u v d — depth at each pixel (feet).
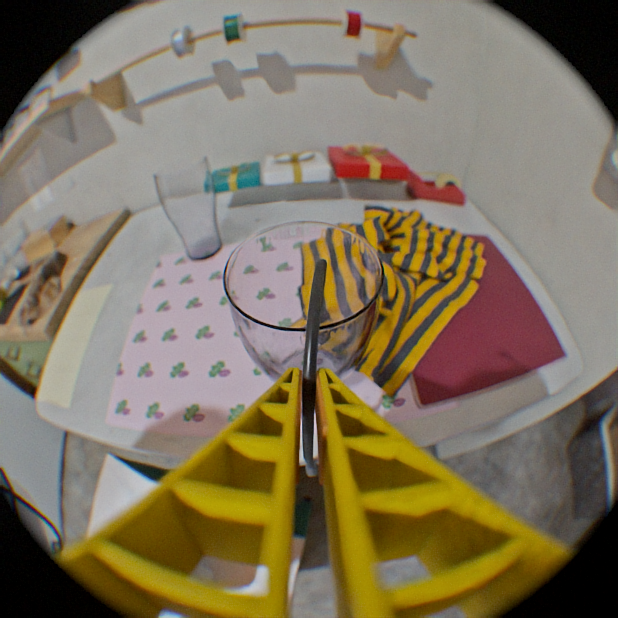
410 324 0.913
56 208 1.452
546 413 1.025
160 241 1.365
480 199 1.646
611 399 1.692
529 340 0.838
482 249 1.244
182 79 1.015
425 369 0.796
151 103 1.092
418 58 0.979
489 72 0.869
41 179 1.112
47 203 1.352
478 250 1.236
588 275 0.720
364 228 0.966
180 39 0.569
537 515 1.548
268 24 0.647
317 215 1.451
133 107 1.060
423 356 0.818
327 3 0.644
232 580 0.545
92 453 2.342
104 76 0.583
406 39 0.855
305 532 0.813
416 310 0.955
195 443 0.653
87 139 1.091
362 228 0.972
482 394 0.725
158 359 0.841
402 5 0.585
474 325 0.905
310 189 1.711
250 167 1.454
